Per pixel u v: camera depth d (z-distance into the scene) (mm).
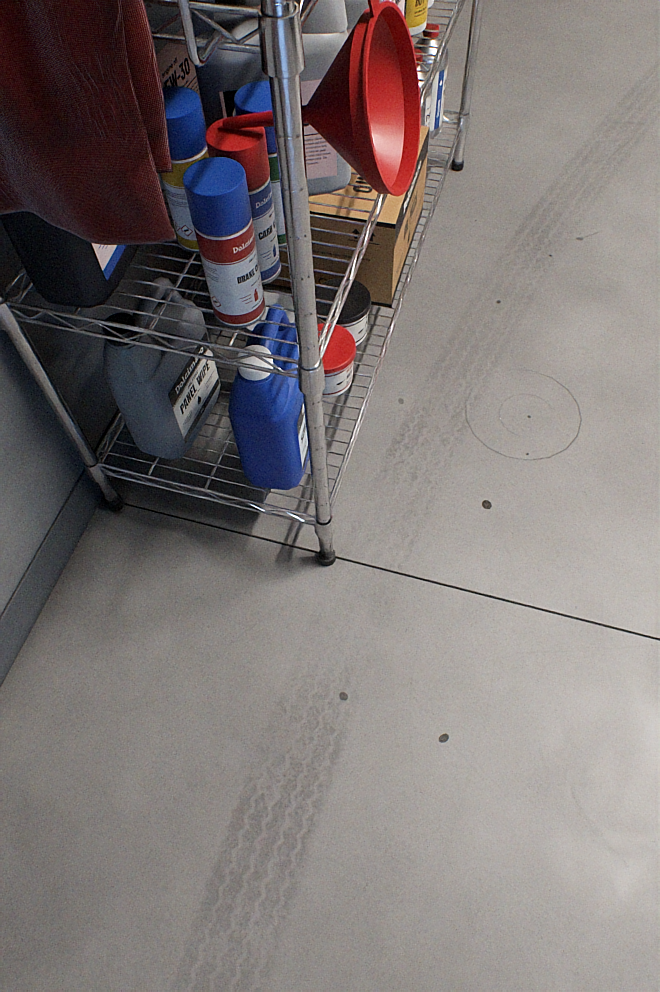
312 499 1369
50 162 610
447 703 1158
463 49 2196
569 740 1121
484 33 2240
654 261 1678
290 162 615
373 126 772
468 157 1911
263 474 1166
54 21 515
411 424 1454
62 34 521
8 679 1204
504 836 1053
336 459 1415
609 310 1601
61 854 1062
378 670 1190
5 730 1160
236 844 1060
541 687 1166
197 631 1237
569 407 1462
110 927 1010
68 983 978
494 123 1988
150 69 568
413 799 1084
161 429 1166
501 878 1025
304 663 1201
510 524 1325
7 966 990
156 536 1338
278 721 1152
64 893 1035
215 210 740
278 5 511
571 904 1005
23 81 560
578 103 2024
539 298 1628
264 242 873
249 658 1209
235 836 1066
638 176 1844
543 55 2162
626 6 2297
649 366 1512
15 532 1147
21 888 1040
